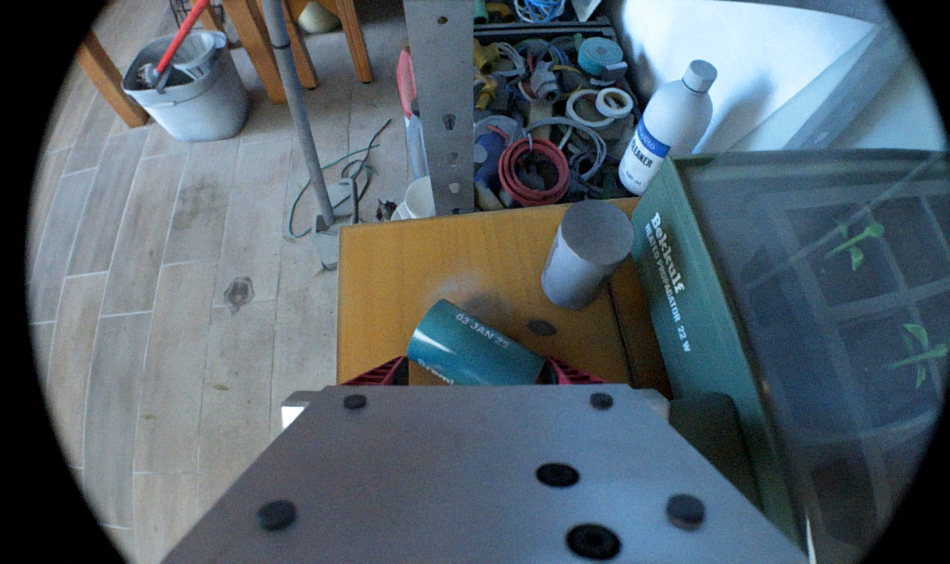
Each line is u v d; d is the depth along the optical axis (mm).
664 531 58
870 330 158
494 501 66
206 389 1023
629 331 227
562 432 91
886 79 280
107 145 1357
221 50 1179
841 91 331
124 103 1284
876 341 156
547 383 194
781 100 431
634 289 238
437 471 75
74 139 1371
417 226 249
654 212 205
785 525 126
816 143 355
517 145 604
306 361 1071
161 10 1723
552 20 831
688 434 148
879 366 150
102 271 1146
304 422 92
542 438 88
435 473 74
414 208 920
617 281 239
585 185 615
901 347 153
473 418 97
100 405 979
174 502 900
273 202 1274
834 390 142
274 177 1315
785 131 433
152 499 896
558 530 59
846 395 137
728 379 157
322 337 1101
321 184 841
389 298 229
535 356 191
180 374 1035
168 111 1211
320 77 1519
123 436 953
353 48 1345
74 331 1059
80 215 1227
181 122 1265
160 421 979
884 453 136
